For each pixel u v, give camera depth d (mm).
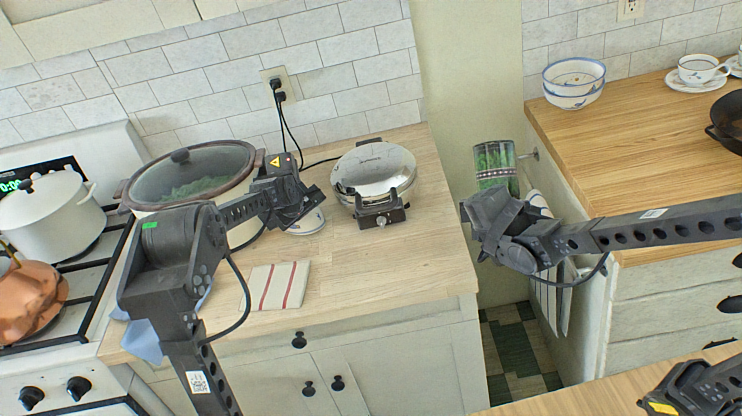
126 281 532
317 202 1159
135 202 1126
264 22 1261
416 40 1330
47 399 1126
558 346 1696
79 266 1251
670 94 1341
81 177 1303
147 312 523
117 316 1119
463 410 1422
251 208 882
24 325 1074
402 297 1015
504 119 1504
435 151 1355
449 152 1561
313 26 1277
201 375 561
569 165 1208
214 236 589
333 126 1462
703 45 1399
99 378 1101
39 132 1397
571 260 1123
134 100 1362
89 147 1383
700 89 1304
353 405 1342
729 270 1087
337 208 1257
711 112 1167
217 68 1325
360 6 1256
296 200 1009
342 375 1250
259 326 1035
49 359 1074
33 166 1401
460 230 1112
